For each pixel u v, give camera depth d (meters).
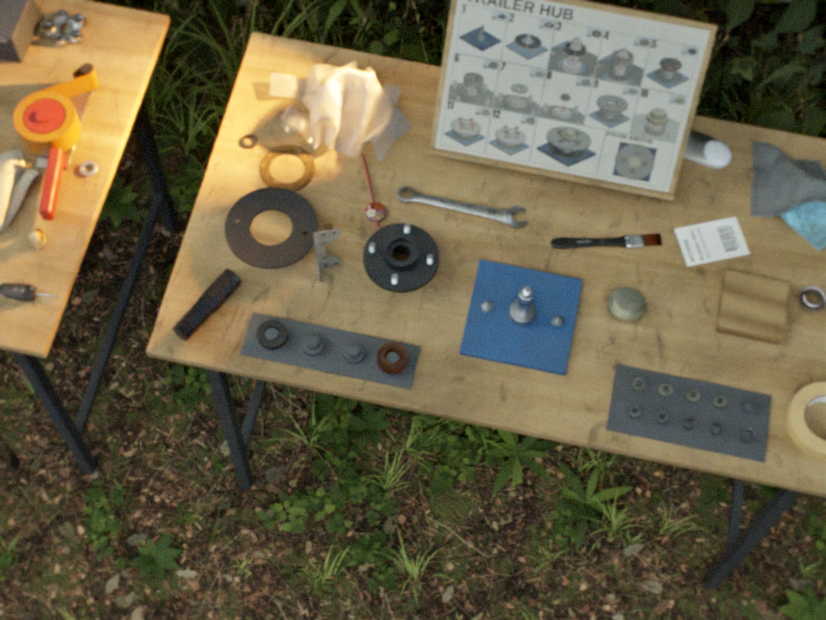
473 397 2.209
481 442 2.967
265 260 2.275
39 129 2.357
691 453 2.175
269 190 2.336
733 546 2.635
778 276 2.322
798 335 2.273
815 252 2.344
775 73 2.613
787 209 2.347
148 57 2.496
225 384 2.424
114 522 2.832
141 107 2.740
